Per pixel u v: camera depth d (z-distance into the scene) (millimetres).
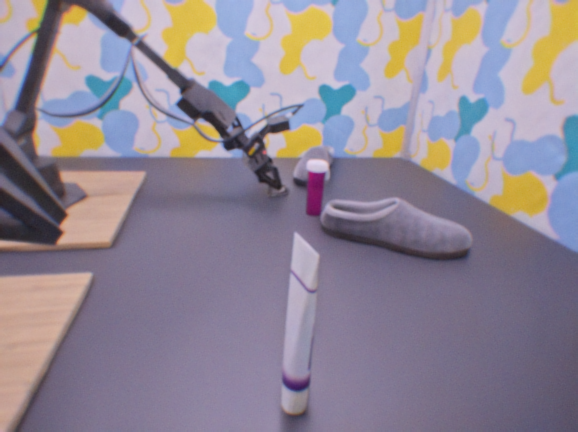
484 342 485
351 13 1162
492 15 941
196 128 792
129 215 794
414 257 682
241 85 1187
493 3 938
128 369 419
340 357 449
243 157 895
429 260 674
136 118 1173
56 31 700
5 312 476
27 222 210
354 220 710
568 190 750
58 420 360
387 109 1295
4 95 1093
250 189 977
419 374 431
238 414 373
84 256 634
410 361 448
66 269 596
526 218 850
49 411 369
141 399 384
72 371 413
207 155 1252
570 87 743
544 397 411
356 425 368
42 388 392
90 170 1060
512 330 510
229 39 1132
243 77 1179
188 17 1094
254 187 992
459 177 1074
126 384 400
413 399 399
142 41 719
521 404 401
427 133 1228
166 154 1229
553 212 783
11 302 495
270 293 560
